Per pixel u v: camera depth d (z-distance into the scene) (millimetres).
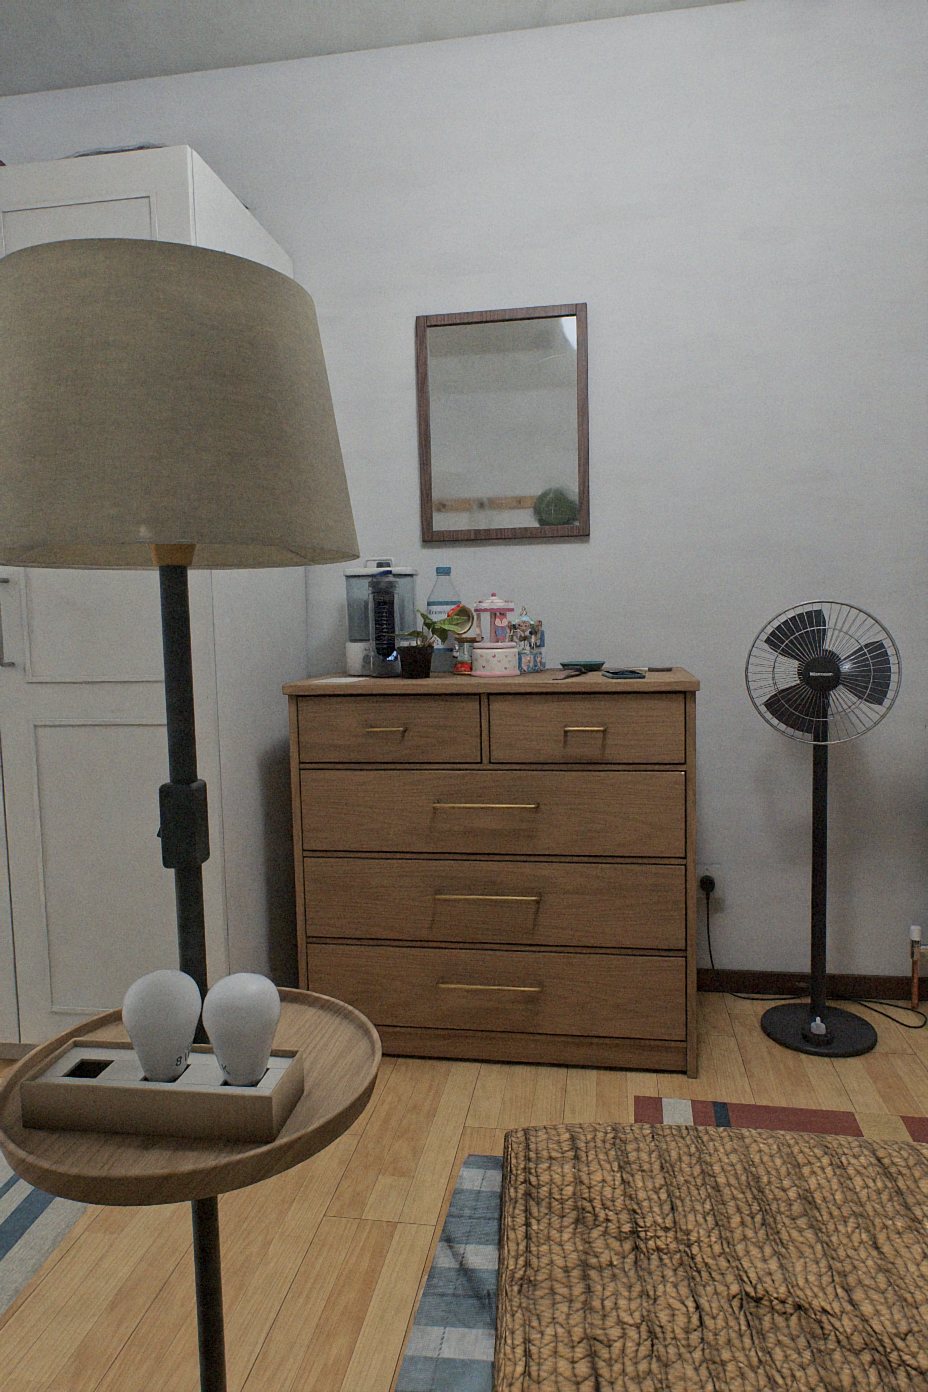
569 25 2205
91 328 574
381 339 2344
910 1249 574
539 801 1906
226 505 588
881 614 2204
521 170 2252
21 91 2431
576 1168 653
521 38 2225
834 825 2264
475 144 2264
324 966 2017
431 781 1940
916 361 2144
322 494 651
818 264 2160
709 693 2286
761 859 2301
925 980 2247
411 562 2381
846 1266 561
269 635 2163
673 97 2181
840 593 2215
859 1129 1698
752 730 2277
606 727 1852
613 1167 652
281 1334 1249
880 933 2269
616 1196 626
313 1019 847
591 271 2245
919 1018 2161
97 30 2189
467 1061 2003
